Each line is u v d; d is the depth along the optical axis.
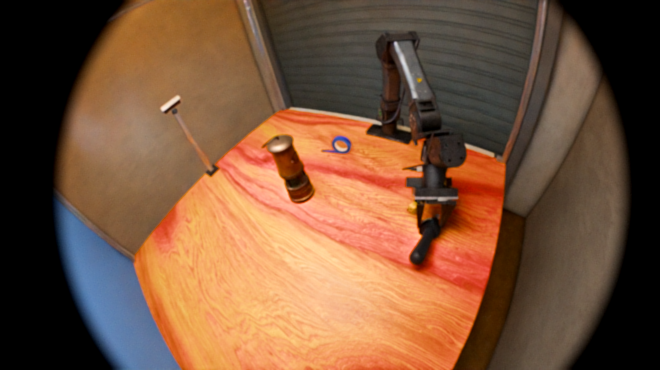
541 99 0.691
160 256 0.619
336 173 0.740
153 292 0.515
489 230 0.499
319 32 1.212
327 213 0.637
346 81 1.436
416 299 0.433
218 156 1.896
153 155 1.308
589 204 0.491
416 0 0.754
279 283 0.513
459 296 0.411
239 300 0.489
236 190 0.777
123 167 1.089
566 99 0.618
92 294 0.252
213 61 1.447
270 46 1.485
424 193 0.444
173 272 0.566
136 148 1.152
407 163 0.716
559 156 0.832
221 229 0.661
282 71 1.700
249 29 1.505
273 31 1.376
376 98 1.416
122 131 1.000
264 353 0.390
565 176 0.769
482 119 1.043
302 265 0.539
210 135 1.740
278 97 1.108
